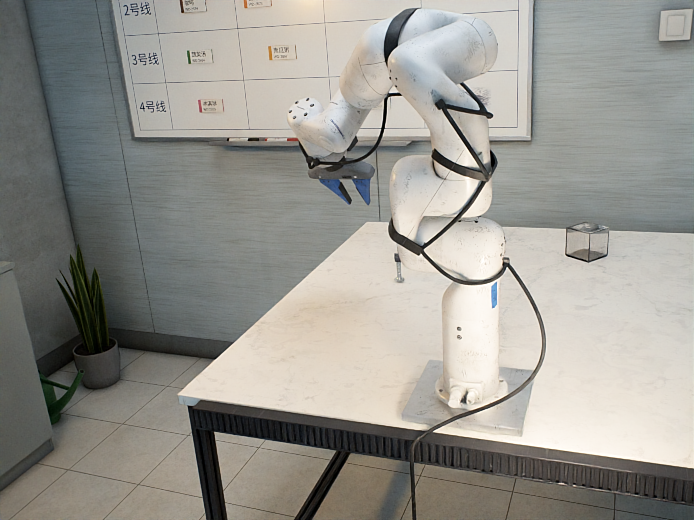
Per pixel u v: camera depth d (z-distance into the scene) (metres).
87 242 3.248
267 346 1.481
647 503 2.121
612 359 1.330
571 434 1.112
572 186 2.386
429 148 2.518
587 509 2.113
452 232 1.105
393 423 1.175
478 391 1.166
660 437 1.089
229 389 1.320
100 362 2.969
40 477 2.450
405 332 1.500
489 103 2.376
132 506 2.269
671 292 1.605
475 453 1.106
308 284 1.805
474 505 2.164
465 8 2.301
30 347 2.452
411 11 1.094
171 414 2.786
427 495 2.222
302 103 1.364
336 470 2.036
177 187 2.965
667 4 2.107
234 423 1.251
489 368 1.168
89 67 2.917
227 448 2.539
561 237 2.022
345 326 1.549
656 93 2.199
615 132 2.280
